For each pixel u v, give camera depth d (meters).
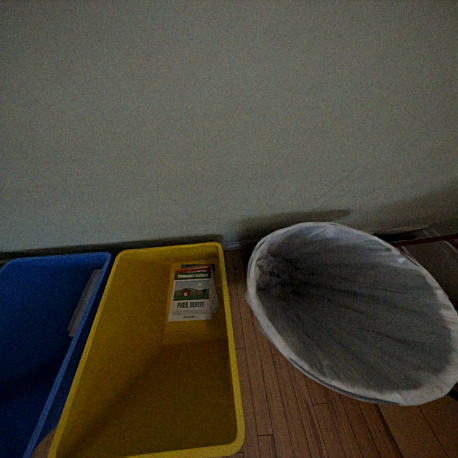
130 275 0.516
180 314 0.653
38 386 0.435
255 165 0.188
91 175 0.182
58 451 0.267
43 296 0.558
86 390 0.326
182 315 0.651
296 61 0.094
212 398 0.351
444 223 0.652
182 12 0.073
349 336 0.294
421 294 0.262
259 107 0.119
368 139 0.161
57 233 0.388
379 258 0.321
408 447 0.430
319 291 0.507
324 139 0.156
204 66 0.093
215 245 0.503
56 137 0.130
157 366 0.481
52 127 0.122
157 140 0.141
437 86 0.115
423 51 0.094
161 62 0.089
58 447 0.268
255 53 0.089
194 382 0.403
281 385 0.528
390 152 0.185
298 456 0.441
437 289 0.249
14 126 0.118
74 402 0.303
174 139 0.142
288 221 0.455
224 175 0.203
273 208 0.339
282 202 0.310
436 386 0.187
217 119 0.126
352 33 0.084
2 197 0.212
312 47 0.088
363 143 0.166
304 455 0.441
